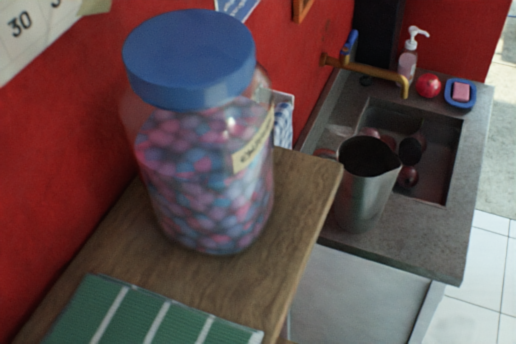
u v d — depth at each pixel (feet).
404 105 4.716
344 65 3.932
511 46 10.010
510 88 9.174
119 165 1.712
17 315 1.422
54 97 1.342
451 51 5.146
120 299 1.474
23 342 1.403
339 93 4.721
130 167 1.780
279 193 1.775
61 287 1.513
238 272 1.570
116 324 1.426
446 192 4.312
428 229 3.819
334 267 4.077
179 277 1.550
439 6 4.855
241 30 1.290
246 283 1.547
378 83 4.893
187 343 1.399
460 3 4.768
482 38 4.941
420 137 4.713
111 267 1.563
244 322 1.467
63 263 1.559
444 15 4.902
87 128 1.503
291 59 3.255
